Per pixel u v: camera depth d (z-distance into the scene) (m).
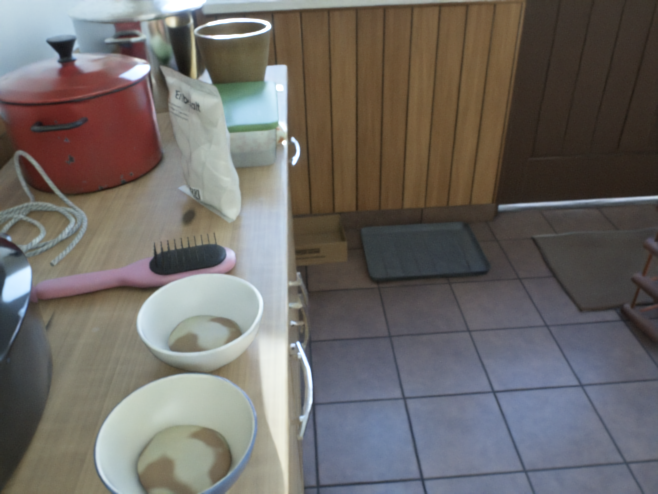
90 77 0.803
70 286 0.631
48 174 0.835
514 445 1.380
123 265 0.691
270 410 0.493
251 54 1.056
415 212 2.230
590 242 2.101
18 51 1.042
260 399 0.504
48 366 0.514
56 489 0.434
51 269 0.689
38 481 0.440
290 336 1.006
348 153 2.079
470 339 1.700
